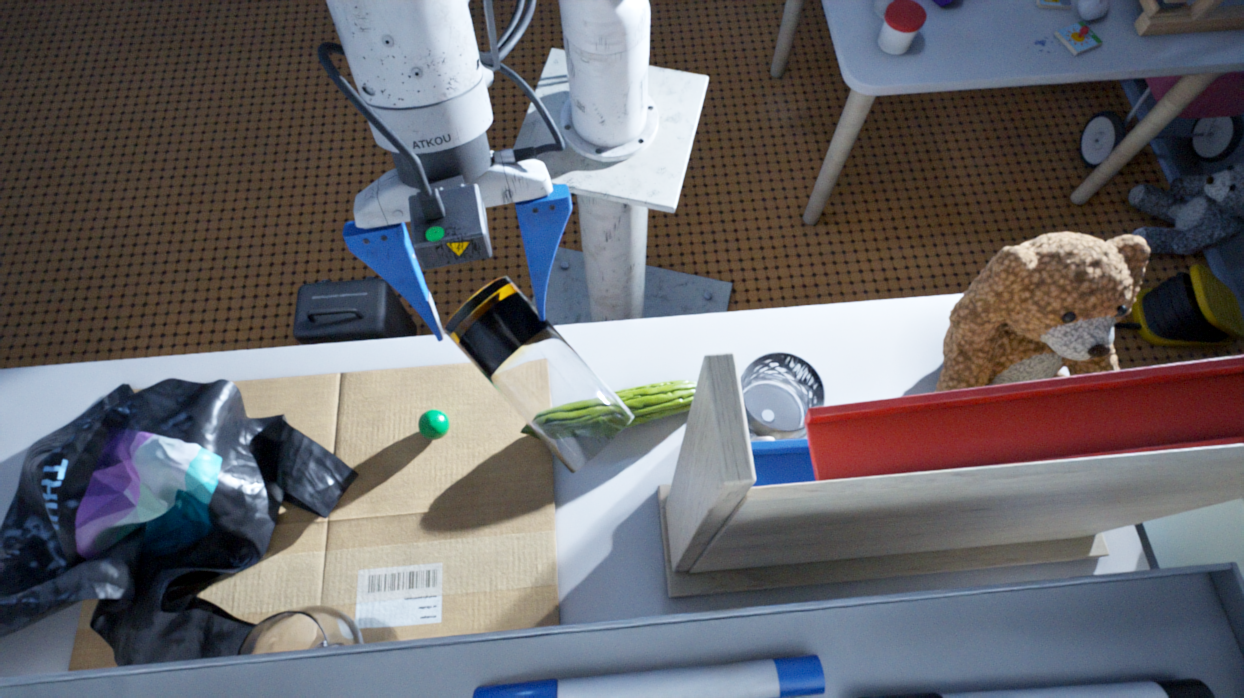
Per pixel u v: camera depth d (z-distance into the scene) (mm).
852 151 1775
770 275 1629
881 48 1248
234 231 1673
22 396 689
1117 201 1715
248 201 1708
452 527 634
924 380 698
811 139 1790
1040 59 1242
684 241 1665
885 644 315
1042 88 1861
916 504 361
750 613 307
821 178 1531
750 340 715
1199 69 1246
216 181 1732
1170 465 321
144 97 1840
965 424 375
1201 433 359
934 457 370
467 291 1609
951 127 1807
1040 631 318
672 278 1610
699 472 354
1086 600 323
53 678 296
